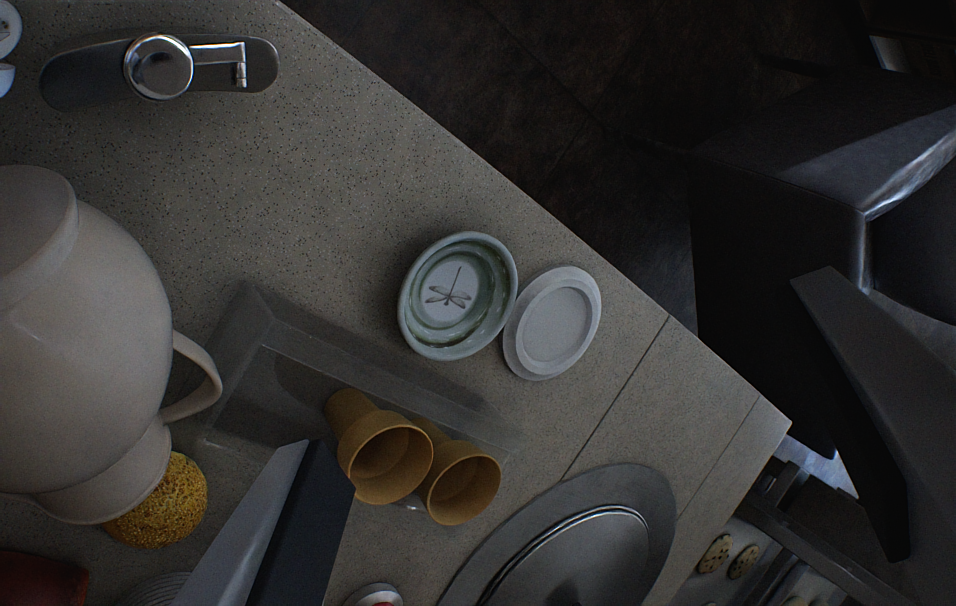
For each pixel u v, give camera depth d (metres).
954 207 1.516
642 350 0.656
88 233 0.269
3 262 0.231
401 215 0.462
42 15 0.302
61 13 0.306
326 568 0.081
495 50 1.462
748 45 1.881
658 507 0.781
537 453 0.630
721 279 1.562
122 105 0.342
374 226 0.455
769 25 1.900
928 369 0.051
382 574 0.583
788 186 1.260
